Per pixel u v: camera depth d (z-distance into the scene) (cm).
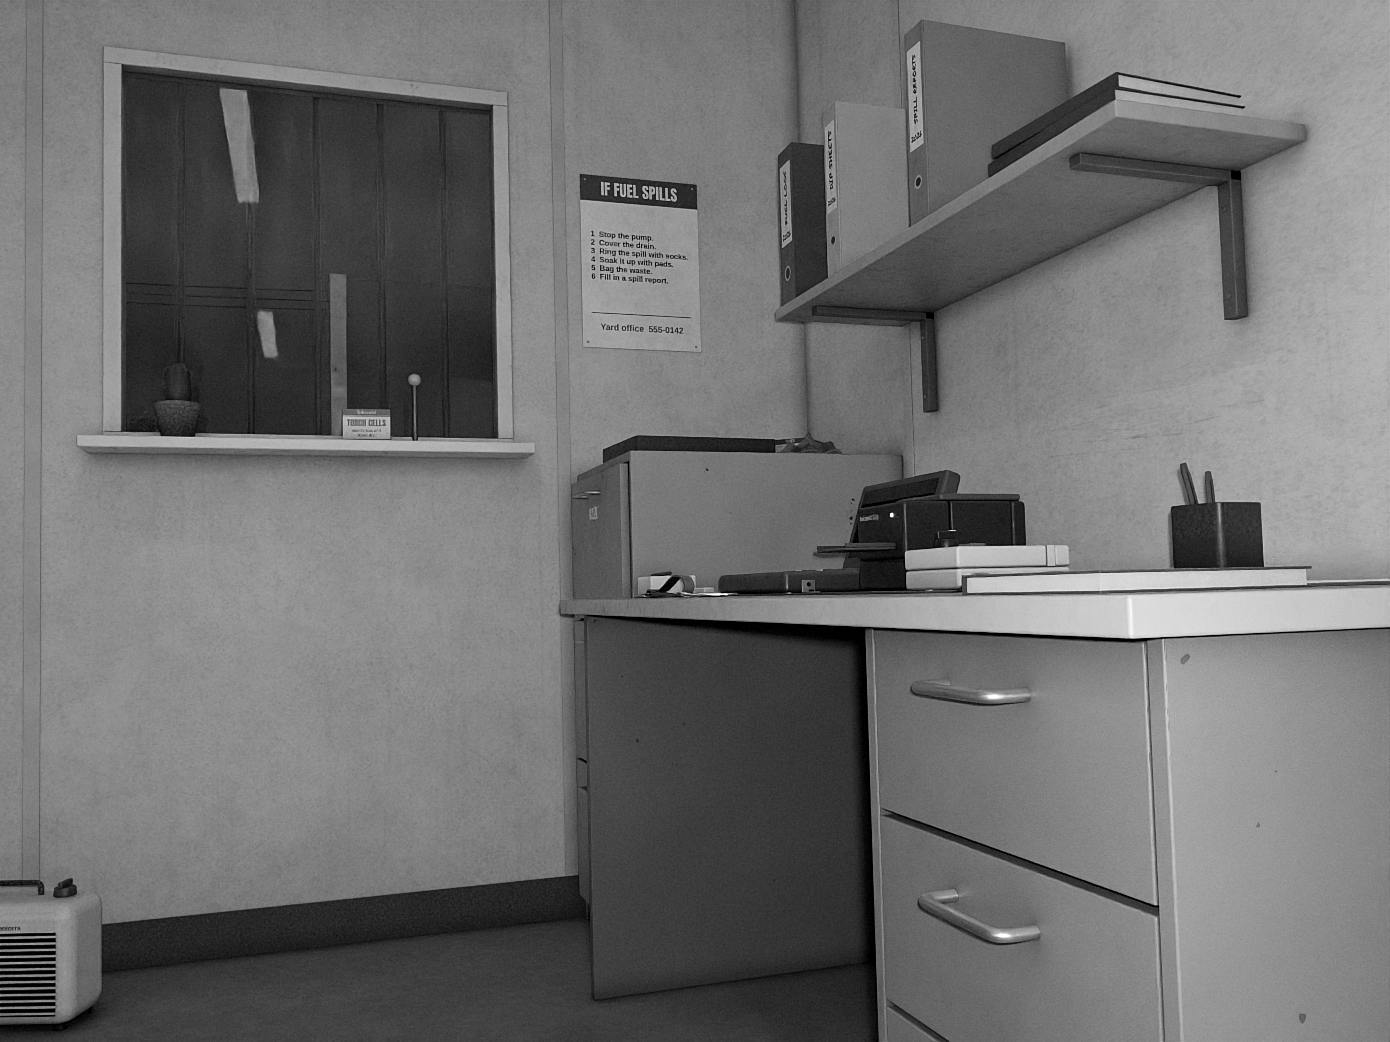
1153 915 72.0
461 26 271.3
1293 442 149.5
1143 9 175.5
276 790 248.9
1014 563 140.4
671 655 220.9
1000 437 212.3
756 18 295.7
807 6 291.8
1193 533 133.3
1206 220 163.6
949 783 94.5
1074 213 173.2
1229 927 71.2
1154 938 71.7
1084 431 189.5
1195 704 71.3
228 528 248.8
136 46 248.5
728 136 291.4
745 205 291.8
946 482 187.9
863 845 231.4
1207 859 70.9
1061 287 194.9
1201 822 70.9
